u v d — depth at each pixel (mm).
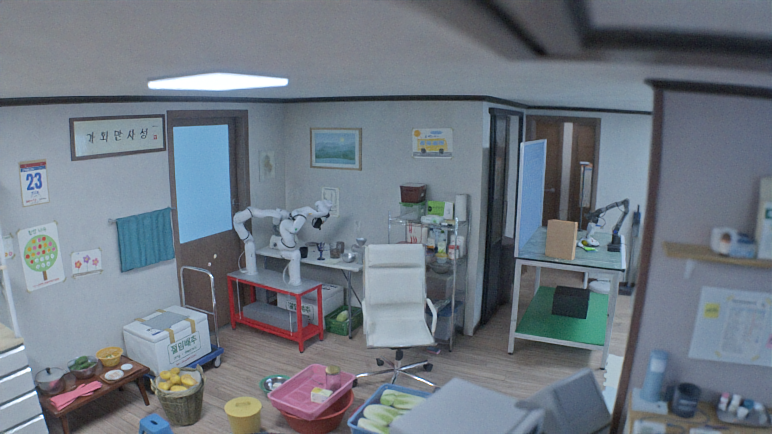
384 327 3560
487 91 3494
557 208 7199
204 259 4383
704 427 1785
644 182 5484
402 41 1316
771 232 1658
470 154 4263
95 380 2935
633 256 5574
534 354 4144
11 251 2599
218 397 3406
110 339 3354
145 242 3540
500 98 4463
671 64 1316
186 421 2993
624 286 5797
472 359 4089
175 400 2905
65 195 2943
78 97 2900
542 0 741
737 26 947
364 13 954
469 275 4469
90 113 3049
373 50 1501
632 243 5624
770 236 1662
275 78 2268
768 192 1714
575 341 3868
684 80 1800
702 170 1876
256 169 4775
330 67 2005
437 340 4471
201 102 4010
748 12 813
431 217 4144
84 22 851
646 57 1240
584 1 904
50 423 2814
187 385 3002
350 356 4148
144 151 3504
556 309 4415
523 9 817
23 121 2594
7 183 2541
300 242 5149
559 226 3890
